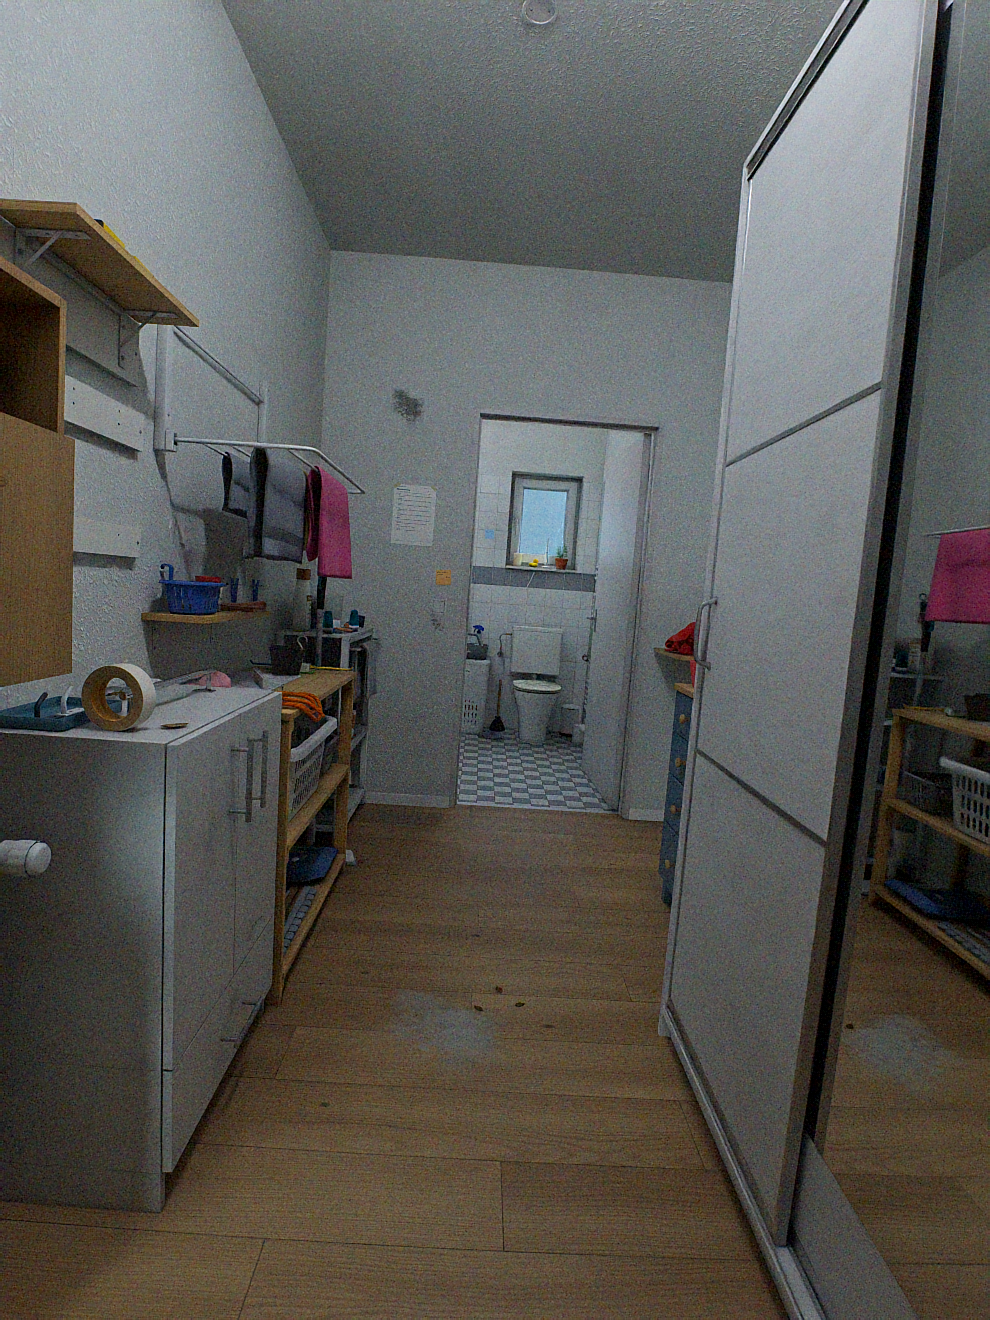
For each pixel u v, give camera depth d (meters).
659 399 3.367
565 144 2.376
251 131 2.154
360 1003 1.839
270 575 2.705
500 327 3.320
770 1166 1.146
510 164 2.513
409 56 2.017
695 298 3.320
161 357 1.662
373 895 2.491
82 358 1.366
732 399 1.604
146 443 1.652
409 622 3.460
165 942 1.130
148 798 1.103
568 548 5.762
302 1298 1.055
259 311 2.361
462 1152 1.366
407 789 3.548
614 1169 1.349
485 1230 1.197
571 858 2.983
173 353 1.755
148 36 1.502
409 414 3.354
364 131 2.378
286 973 1.832
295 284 2.748
